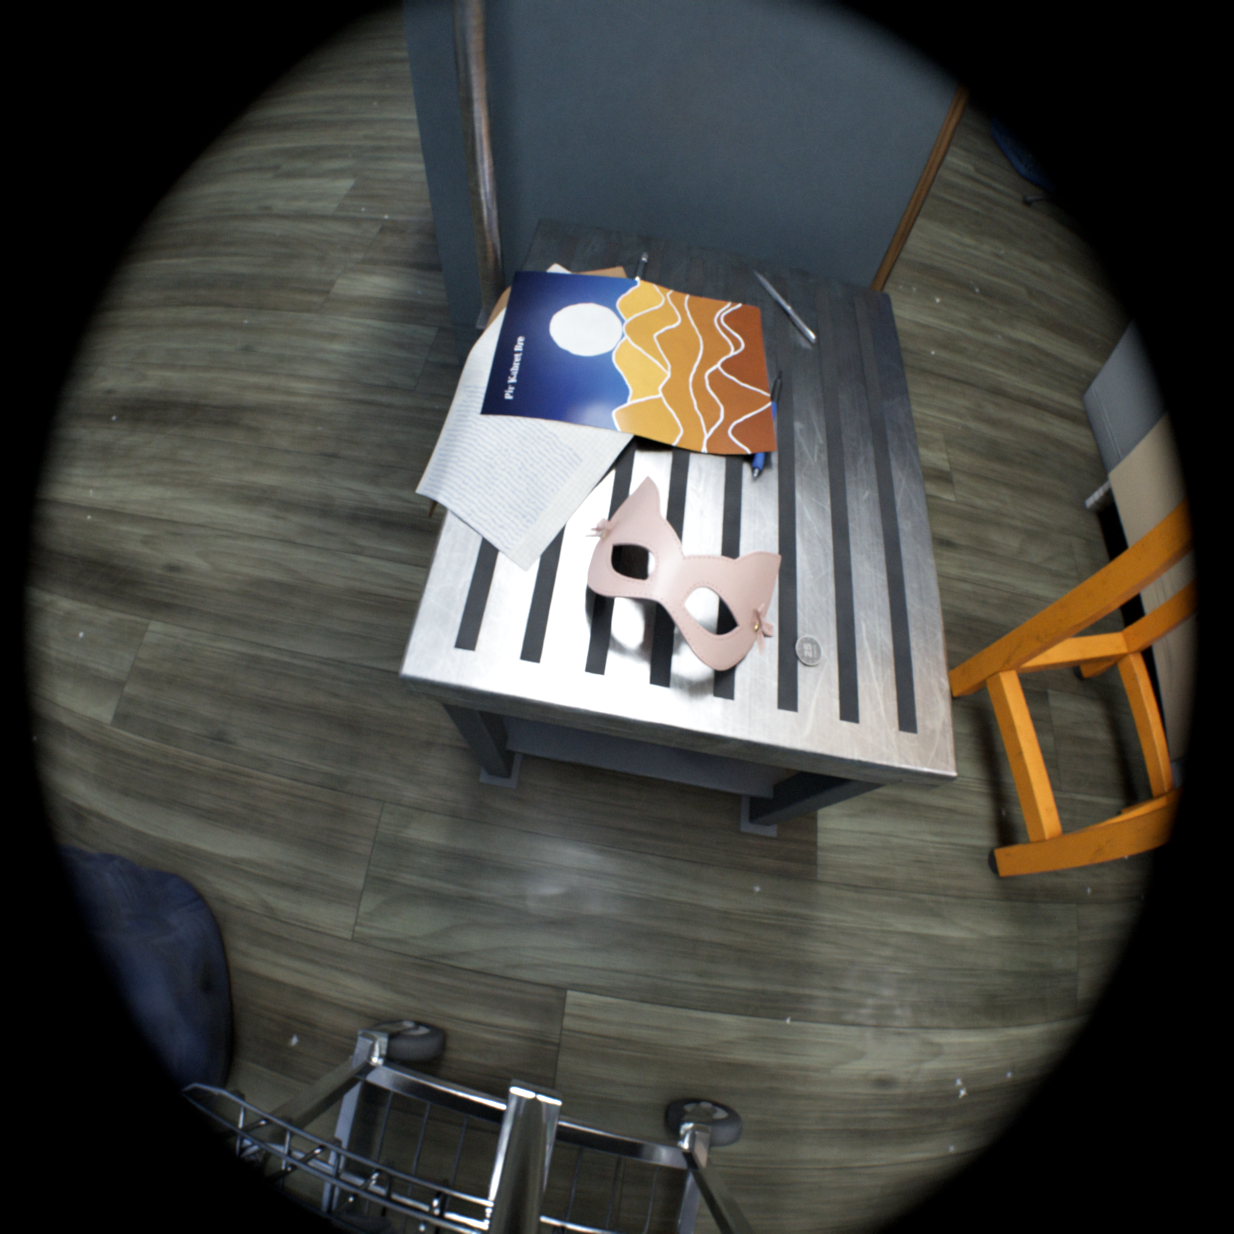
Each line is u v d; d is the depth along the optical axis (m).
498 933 0.727
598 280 0.579
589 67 0.544
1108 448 1.174
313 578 0.903
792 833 0.809
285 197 1.325
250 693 0.819
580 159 0.636
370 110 1.539
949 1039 0.707
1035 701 0.927
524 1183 0.224
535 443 0.483
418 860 0.753
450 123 0.612
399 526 0.954
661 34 0.504
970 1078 0.685
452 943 0.716
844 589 0.466
